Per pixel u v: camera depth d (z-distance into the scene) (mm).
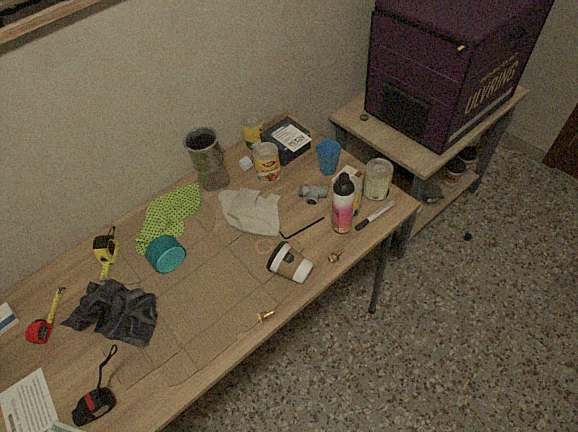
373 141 1477
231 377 1632
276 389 1588
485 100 1366
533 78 1910
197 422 1544
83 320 954
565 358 1549
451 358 1592
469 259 1840
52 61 832
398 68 1311
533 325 1636
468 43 1071
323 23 1281
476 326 1657
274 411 1541
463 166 1832
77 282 1076
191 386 887
